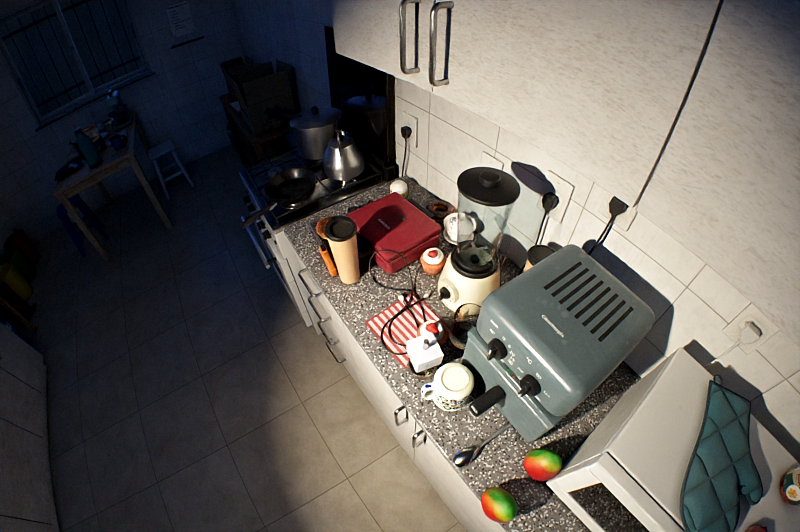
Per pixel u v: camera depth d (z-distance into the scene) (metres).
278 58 2.029
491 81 0.454
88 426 1.437
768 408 0.498
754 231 0.249
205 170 3.072
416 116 1.141
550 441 0.721
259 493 1.342
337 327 1.233
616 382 0.807
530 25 0.354
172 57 2.427
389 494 1.372
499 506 0.570
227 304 2.033
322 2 1.244
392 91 1.181
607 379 0.814
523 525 0.603
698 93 0.242
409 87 1.089
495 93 0.460
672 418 0.492
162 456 1.400
